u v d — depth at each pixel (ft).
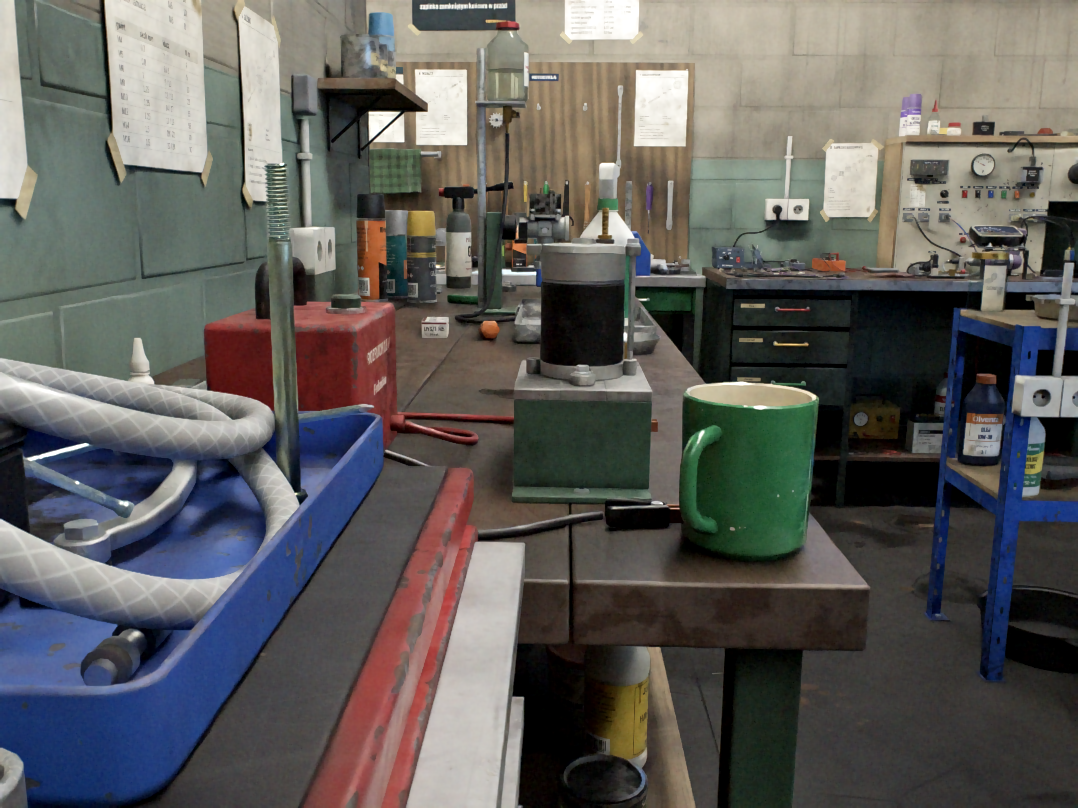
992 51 13.012
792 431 1.879
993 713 7.258
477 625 1.227
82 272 3.415
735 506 1.906
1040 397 7.197
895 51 13.044
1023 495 7.544
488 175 13.464
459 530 1.427
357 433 1.560
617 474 2.373
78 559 0.795
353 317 2.421
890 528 11.434
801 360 11.794
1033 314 8.125
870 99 13.172
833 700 7.431
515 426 2.358
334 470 1.217
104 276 3.580
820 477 13.572
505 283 8.484
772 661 1.922
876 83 13.131
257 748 0.776
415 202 13.566
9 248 2.960
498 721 0.999
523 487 2.379
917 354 13.817
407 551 1.220
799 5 12.975
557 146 13.361
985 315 8.019
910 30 12.988
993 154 12.487
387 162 13.051
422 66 13.213
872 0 12.928
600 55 13.176
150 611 0.835
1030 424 7.458
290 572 1.012
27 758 0.674
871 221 13.481
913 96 12.545
